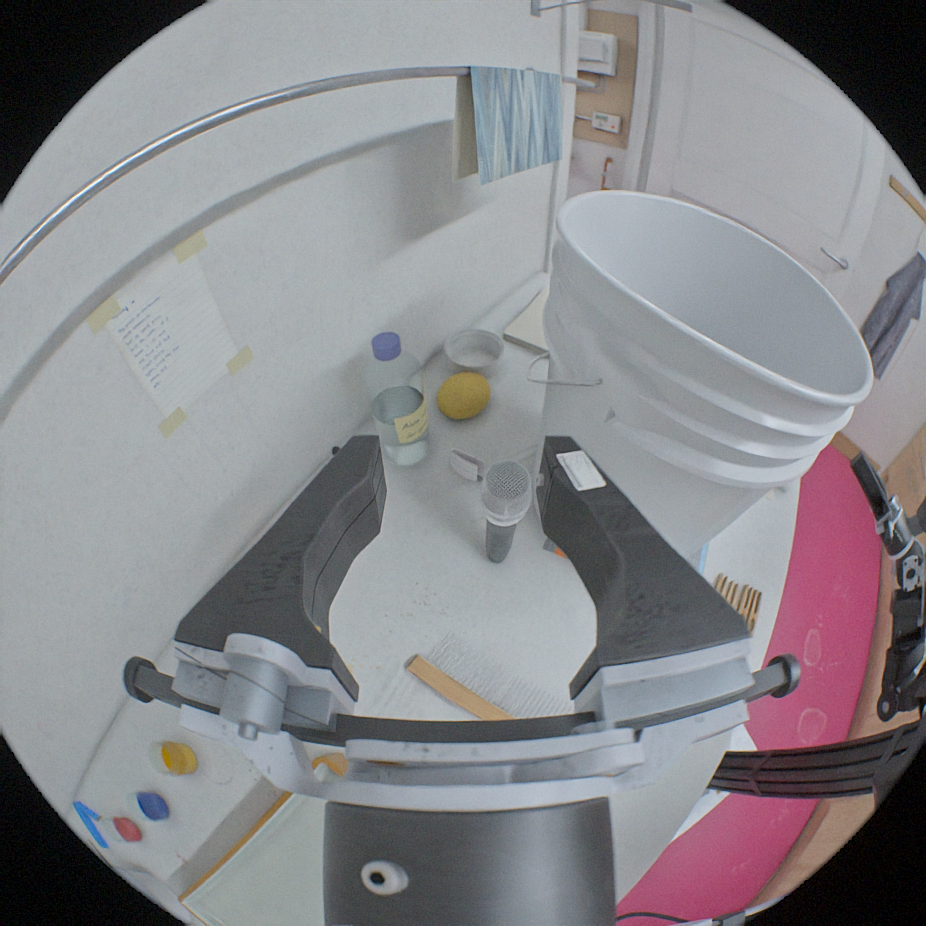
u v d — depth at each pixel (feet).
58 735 0.695
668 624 0.260
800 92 1.469
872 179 1.604
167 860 0.672
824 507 4.733
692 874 2.084
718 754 1.109
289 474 1.752
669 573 0.295
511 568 1.630
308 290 1.325
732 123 2.733
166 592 1.314
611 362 0.791
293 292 1.271
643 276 1.334
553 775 0.165
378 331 1.800
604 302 0.748
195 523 1.352
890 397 3.852
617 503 0.356
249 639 0.206
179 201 0.703
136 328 0.807
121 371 0.826
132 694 0.211
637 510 0.349
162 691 0.218
